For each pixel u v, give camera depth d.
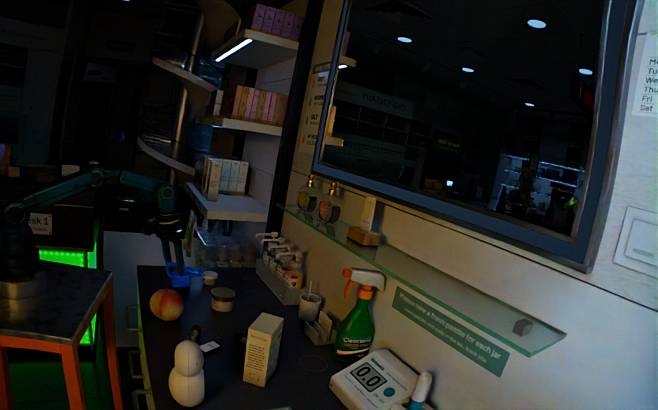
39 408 1.236
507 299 0.533
